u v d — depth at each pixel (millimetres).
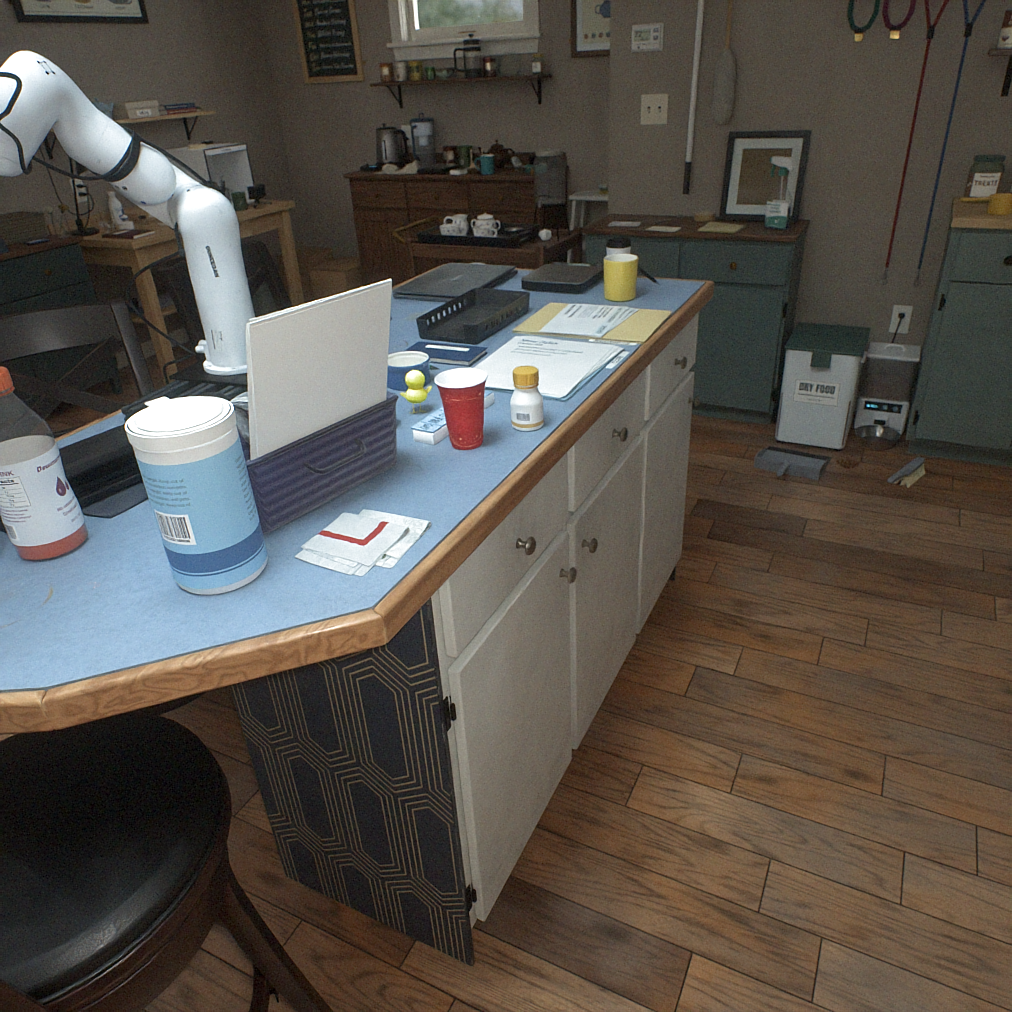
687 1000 1362
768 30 2976
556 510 1332
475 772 1222
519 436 1235
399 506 1059
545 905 1527
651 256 3224
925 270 3111
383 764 1248
